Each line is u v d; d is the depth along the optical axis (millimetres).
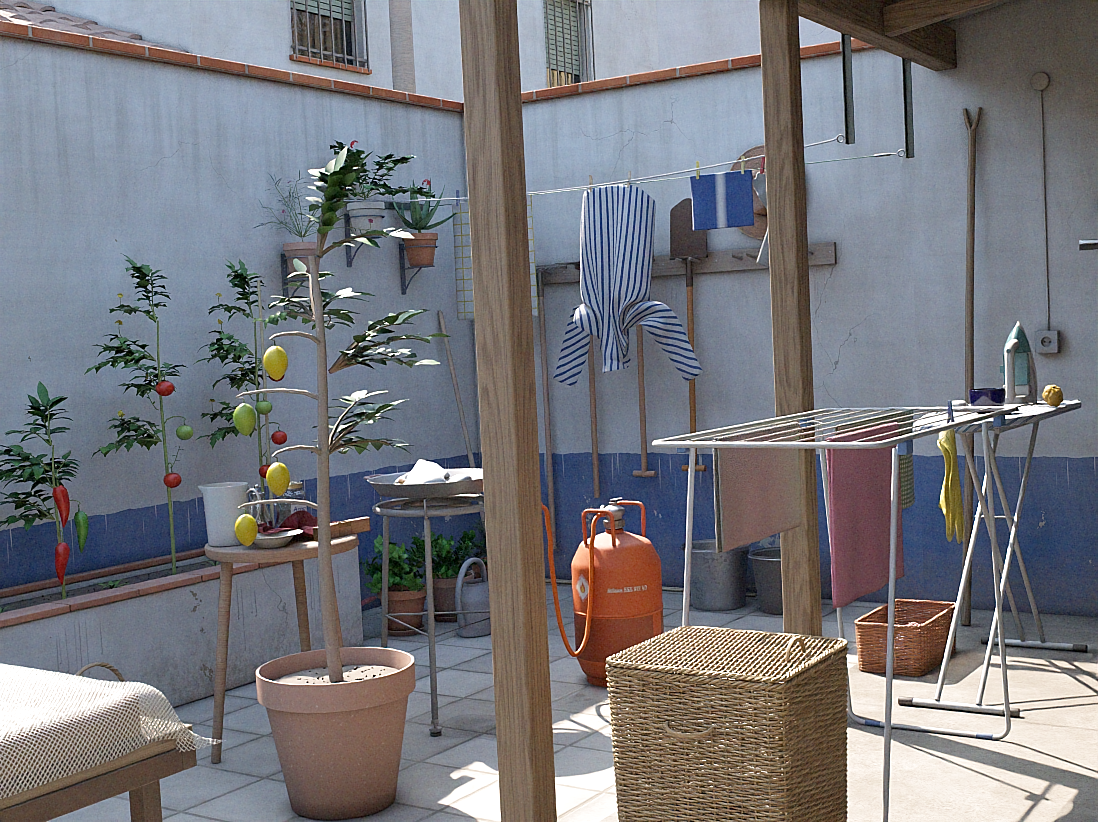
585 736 4050
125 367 4858
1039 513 5348
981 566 5488
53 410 4481
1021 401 4604
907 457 3742
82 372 4872
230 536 3909
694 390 6033
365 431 6117
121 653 4407
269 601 4953
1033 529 5365
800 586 4158
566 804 3473
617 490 6390
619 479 6380
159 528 5153
